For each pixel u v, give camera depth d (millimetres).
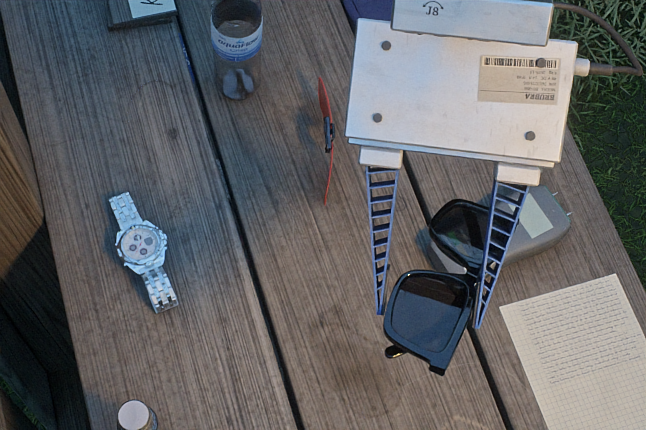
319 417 920
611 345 965
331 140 998
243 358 940
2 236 994
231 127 1045
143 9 1082
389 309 671
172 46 1083
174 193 1009
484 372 969
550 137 636
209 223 997
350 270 984
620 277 997
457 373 945
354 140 663
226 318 956
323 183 1023
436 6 566
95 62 1069
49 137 1028
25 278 1097
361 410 925
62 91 1052
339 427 917
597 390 945
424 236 1004
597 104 2001
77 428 1364
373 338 955
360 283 979
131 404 816
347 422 920
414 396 934
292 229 999
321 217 1006
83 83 1058
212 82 1067
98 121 1039
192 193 1010
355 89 645
